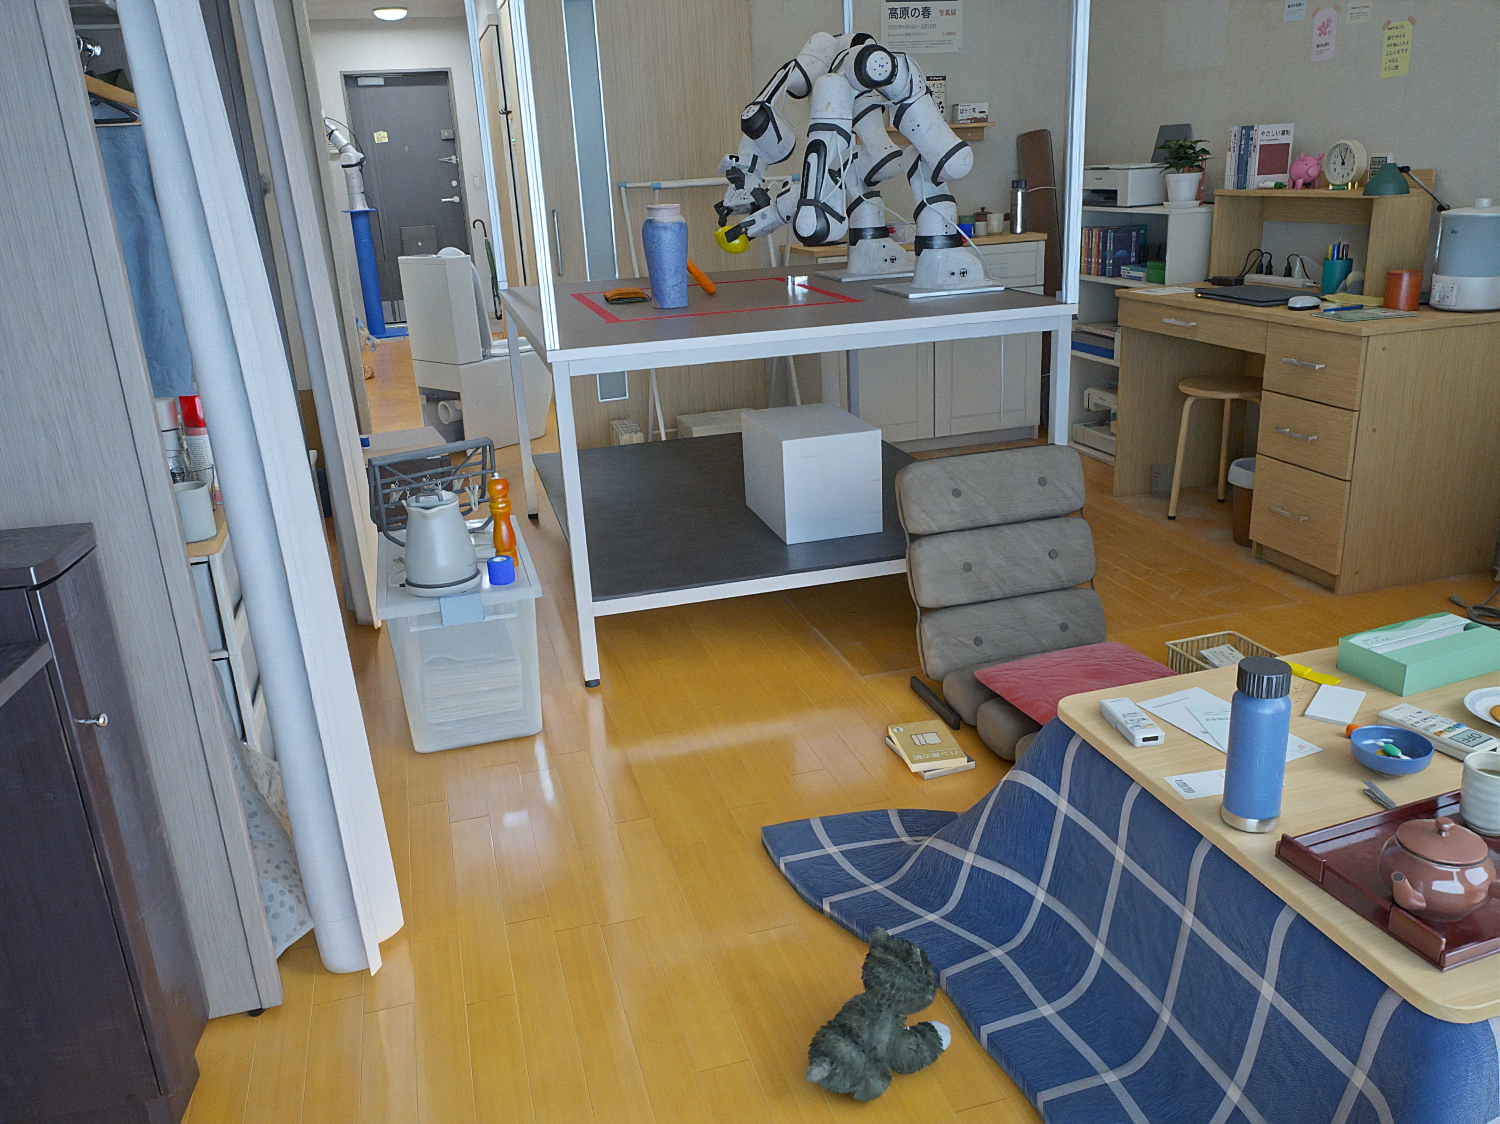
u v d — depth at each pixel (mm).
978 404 4905
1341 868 1347
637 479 3833
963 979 1744
